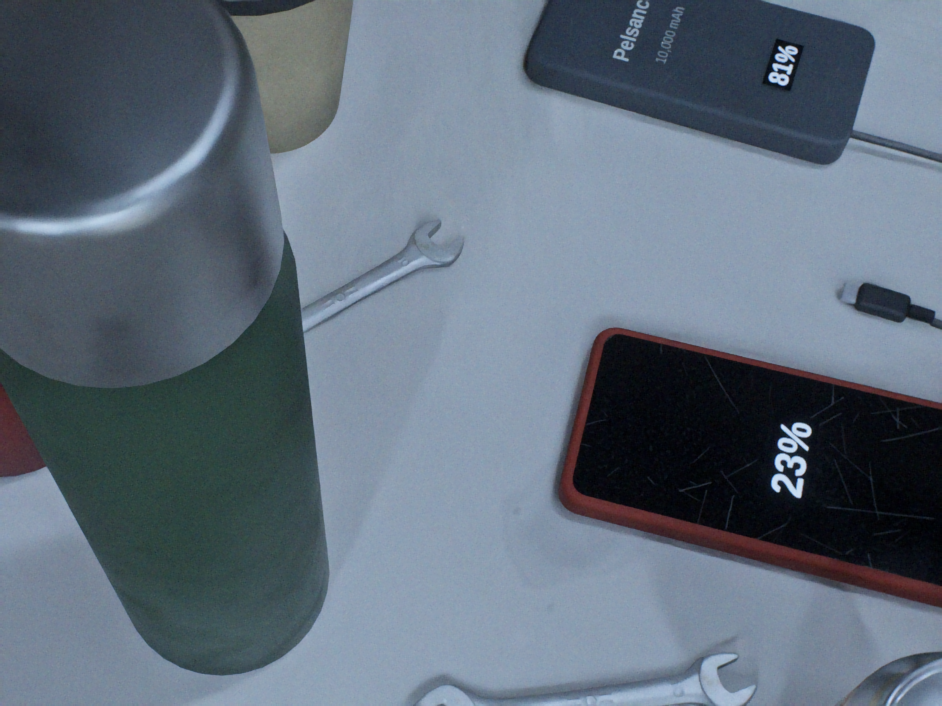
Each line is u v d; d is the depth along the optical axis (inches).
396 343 21.62
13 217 9.59
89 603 19.82
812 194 22.67
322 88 22.18
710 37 23.44
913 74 23.74
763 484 19.83
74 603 19.83
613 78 23.10
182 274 10.37
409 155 23.27
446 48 24.31
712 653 19.22
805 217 22.47
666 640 19.32
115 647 19.51
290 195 22.97
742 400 20.45
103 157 9.75
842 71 23.03
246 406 12.50
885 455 19.98
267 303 12.26
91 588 19.92
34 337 10.92
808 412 20.33
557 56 23.35
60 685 19.28
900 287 21.82
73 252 9.72
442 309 21.88
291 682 19.21
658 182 22.87
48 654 19.49
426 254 22.07
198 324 11.03
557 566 19.87
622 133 23.35
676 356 20.82
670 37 23.47
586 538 20.05
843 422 20.24
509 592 19.71
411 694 19.08
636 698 18.76
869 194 22.64
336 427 20.99
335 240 22.53
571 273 22.11
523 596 19.68
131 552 14.98
